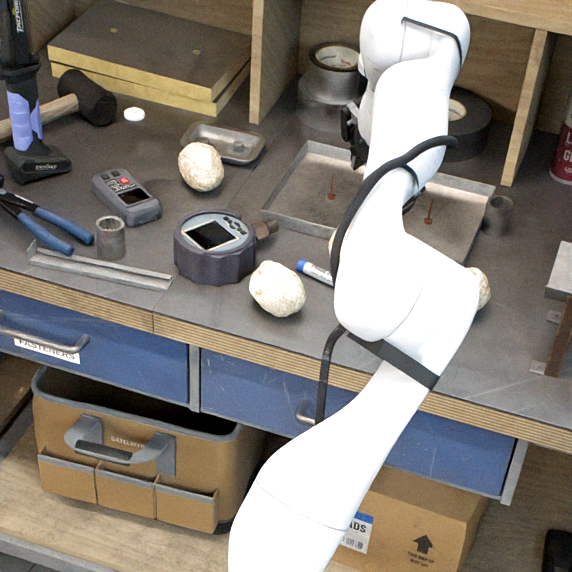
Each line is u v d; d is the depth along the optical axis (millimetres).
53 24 2069
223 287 1624
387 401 956
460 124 1880
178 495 2077
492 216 1733
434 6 1080
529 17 1662
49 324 1705
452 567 2052
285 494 948
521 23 1672
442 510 1982
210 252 1586
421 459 1637
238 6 2015
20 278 1622
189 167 1744
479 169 1885
